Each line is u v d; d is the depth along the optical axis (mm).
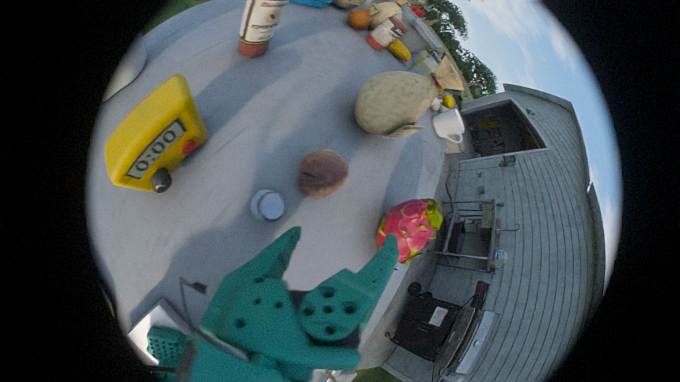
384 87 141
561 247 584
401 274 270
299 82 165
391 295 250
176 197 79
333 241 186
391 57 326
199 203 96
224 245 109
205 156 101
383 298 236
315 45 178
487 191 2183
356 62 234
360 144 223
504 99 3140
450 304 1107
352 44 233
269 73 138
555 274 506
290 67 155
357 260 206
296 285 151
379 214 238
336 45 206
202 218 98
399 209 182
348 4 197
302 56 165
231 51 98
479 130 5507
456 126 363
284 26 139
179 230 79
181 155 74
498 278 1208
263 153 140
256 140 135
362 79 239
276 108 148
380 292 62
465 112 4726
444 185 2332
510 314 756
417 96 139
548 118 1345
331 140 193
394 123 171
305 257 162
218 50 85
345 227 198
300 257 158
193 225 90
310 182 149
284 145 155
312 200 173
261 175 139
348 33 229
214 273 97
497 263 1200
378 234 207
